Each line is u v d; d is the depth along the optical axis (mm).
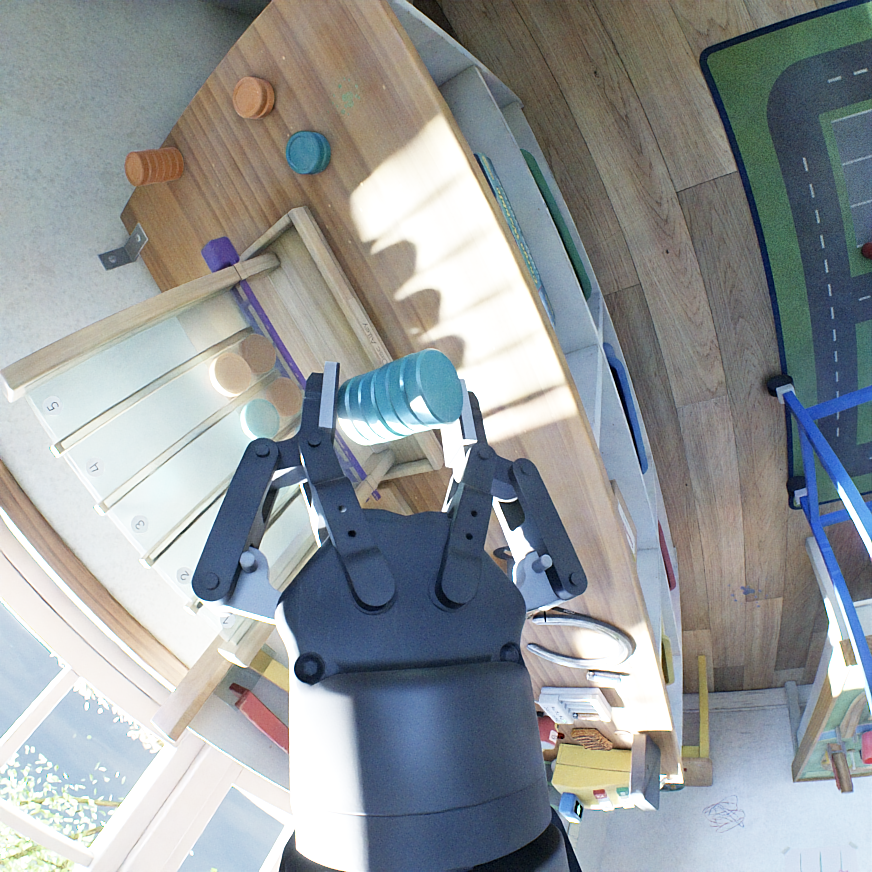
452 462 179
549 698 560
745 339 858
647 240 844
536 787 80
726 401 957
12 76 282
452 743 77
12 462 281
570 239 697
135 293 419
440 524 140
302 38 228
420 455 396
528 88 757
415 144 251
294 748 86
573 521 376
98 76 382
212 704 291
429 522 139
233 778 530
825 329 750
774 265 741
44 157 326
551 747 609
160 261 401
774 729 1317
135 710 455
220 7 591
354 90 241
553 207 677
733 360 897
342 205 294
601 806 643
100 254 383
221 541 113
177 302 248
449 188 260
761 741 1310
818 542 766
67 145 350
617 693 526
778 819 995
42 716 353
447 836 64
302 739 84
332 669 102
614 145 760
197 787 465
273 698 341
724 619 1356
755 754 1279
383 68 227
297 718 89
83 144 368
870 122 489
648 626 425
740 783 1214
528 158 645
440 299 309
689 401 1002
